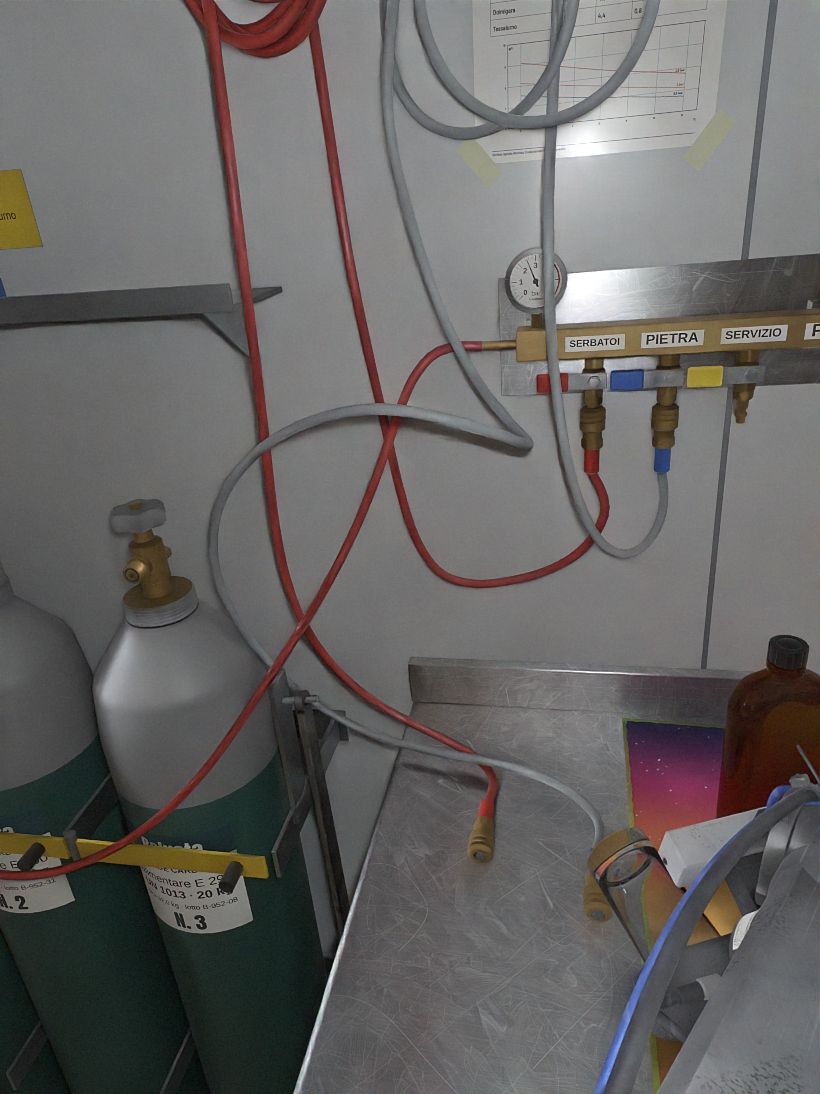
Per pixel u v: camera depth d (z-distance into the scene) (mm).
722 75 659
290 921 1001
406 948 674
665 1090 198
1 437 964
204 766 833
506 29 673
